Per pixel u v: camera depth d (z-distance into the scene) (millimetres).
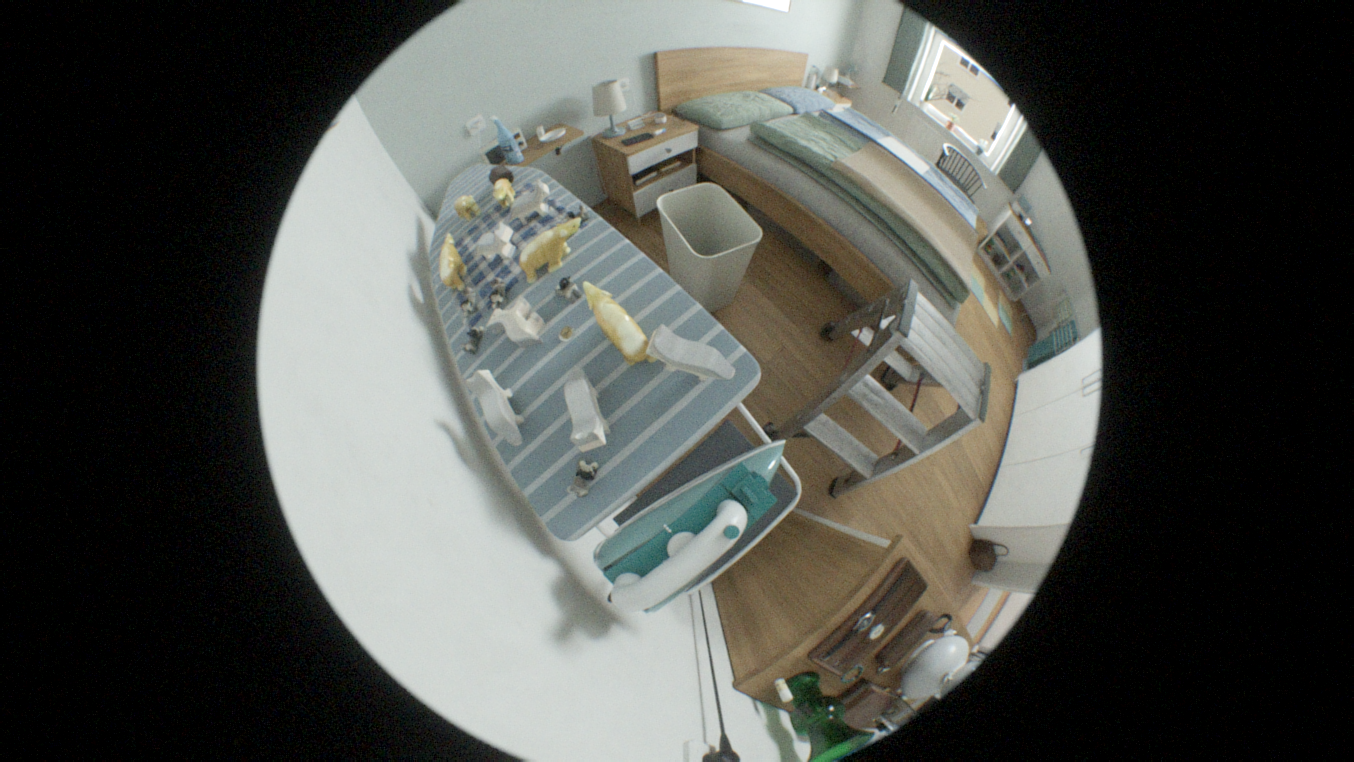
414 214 599
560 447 354
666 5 544
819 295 1425
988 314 1403
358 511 94
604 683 162
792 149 1013
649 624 355
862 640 276
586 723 85
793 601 457
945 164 1477
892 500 1064
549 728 57
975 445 1097
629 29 639
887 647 246
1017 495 618
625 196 1376
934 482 1064
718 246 1309
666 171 1353
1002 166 763
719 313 1392
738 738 119
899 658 203
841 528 584
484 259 466
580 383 325
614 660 214
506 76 560
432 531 172
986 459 1051
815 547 601
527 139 922
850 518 1058
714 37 863
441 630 87
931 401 1215
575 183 1367
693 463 362
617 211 1644
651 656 267
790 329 1361
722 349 394
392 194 432
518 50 470
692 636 404
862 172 947
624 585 213
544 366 391
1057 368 598
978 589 676
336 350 143
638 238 1559
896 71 1013
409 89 259
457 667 64
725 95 1206
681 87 1129
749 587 652
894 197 900
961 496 1004
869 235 983
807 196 1099
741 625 491
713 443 370
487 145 750
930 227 852
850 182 924
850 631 290
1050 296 918
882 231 956
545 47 533
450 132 603
